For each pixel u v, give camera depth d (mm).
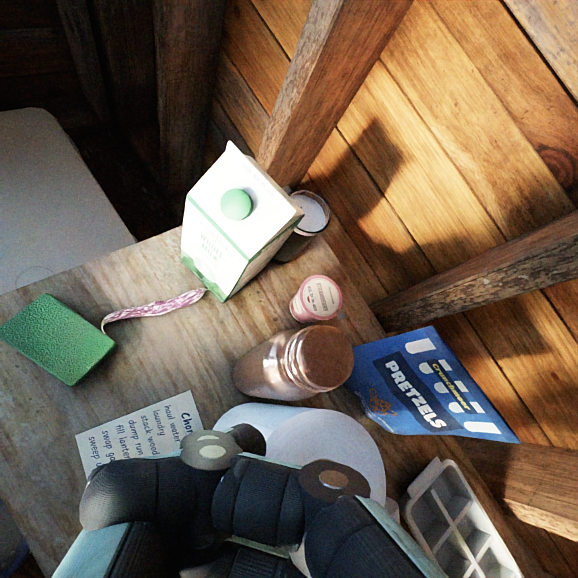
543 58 382
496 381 651
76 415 398
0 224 785
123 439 406
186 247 442
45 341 389
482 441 741
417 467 544
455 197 539
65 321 402
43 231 814
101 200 889
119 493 89
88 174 898
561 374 540
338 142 678
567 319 491
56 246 814
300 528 92
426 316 510
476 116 458
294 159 691
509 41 394
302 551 92
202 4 711
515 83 407
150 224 1309
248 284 532
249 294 527
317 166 763
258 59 745
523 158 438
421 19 454
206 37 785
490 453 693
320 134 654
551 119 397
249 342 504
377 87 554
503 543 516
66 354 393
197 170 1273
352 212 746
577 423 559
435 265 636
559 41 362
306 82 478
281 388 302
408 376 424
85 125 1287
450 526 497
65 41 1128
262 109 820
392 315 573
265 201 328
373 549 74
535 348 554
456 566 500
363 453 278
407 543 78
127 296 459
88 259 832
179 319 476
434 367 394
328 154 717
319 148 712
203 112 1005
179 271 497
